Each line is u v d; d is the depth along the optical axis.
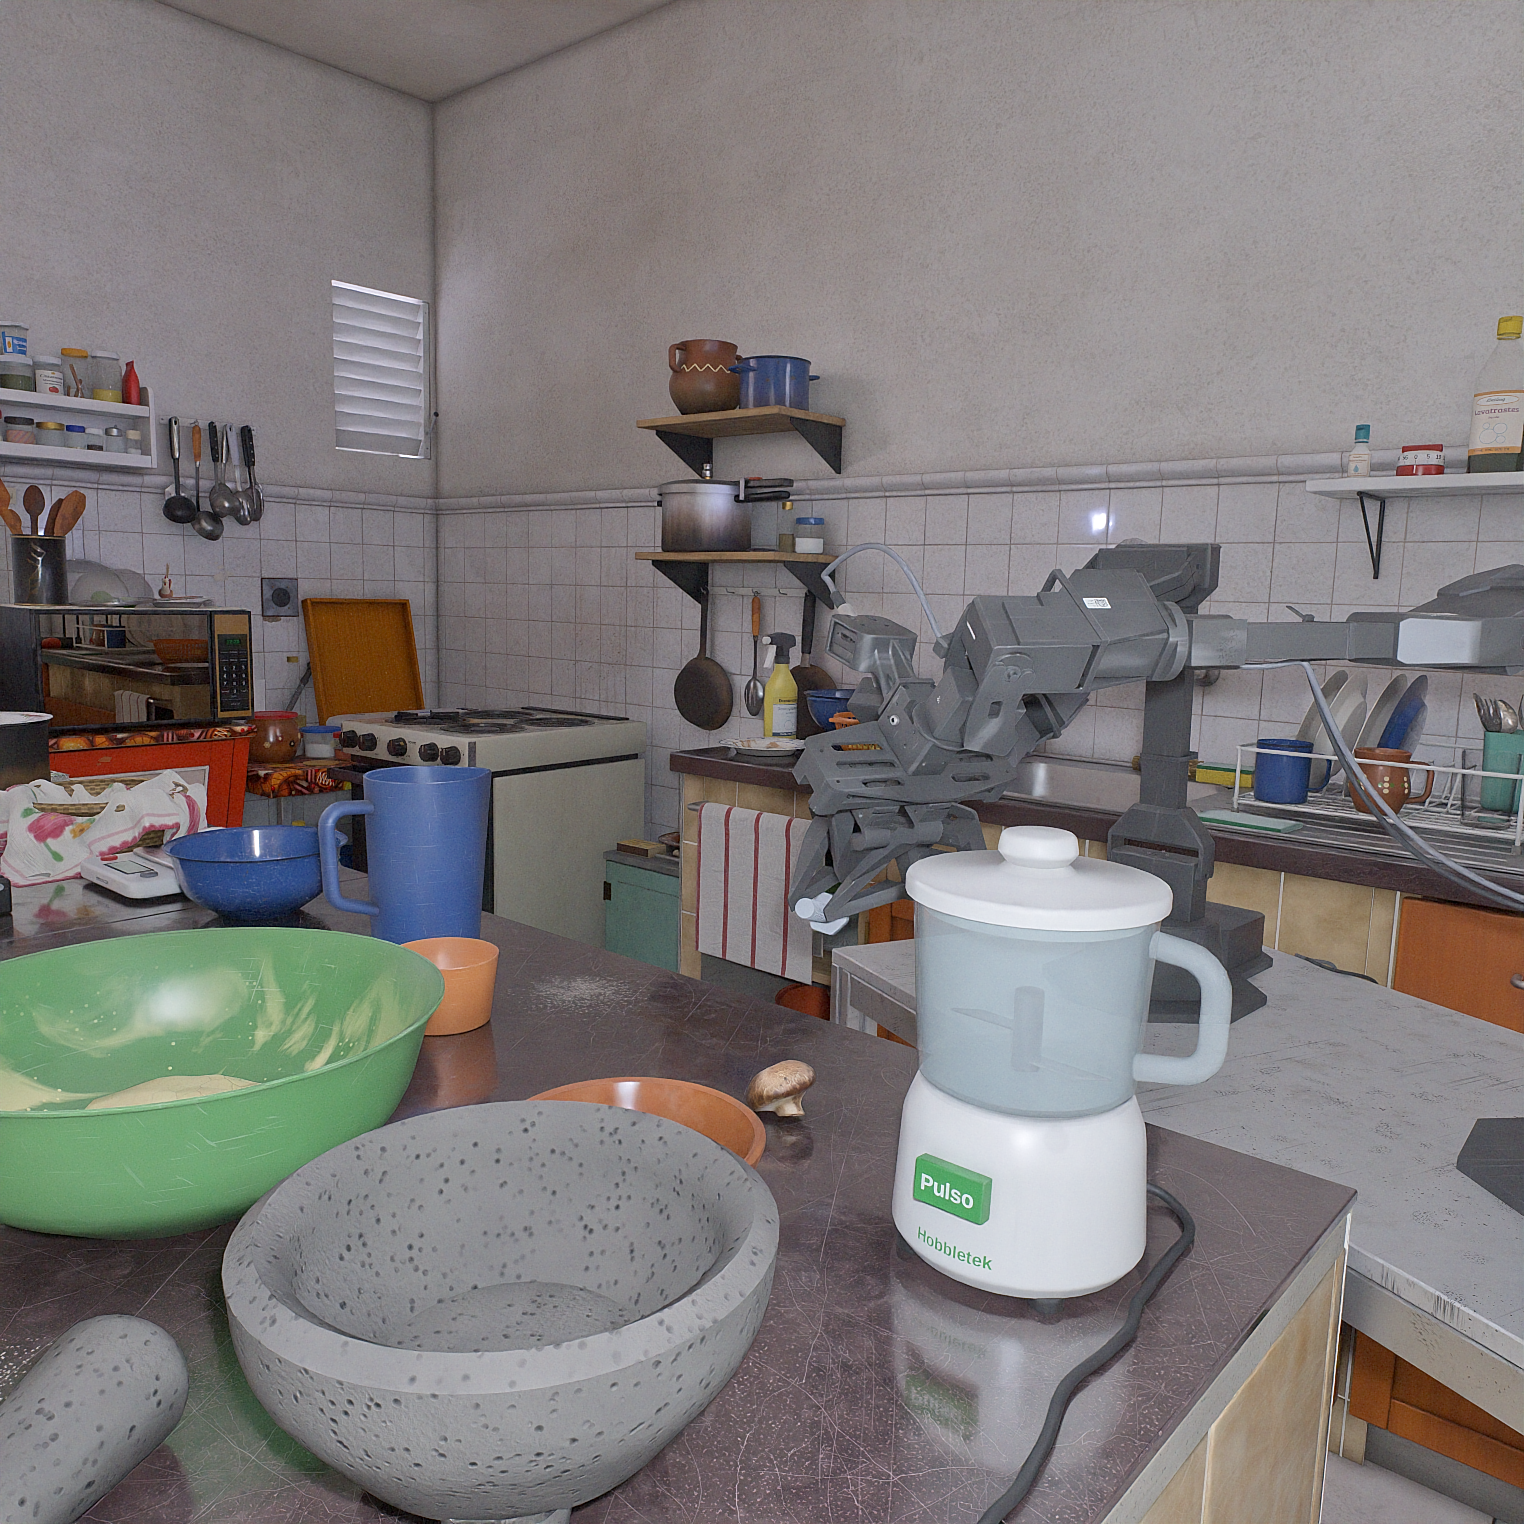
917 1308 0.597
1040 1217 0.588
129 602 2.875
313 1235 0.462
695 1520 0.457
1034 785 2.415
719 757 2.402
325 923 1.239
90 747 2.766
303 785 3.124
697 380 2.861
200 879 1.195
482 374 3.734
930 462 2.701
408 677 3.859
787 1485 0.476
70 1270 0.610
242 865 1.188
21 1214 0.573
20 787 1.528
